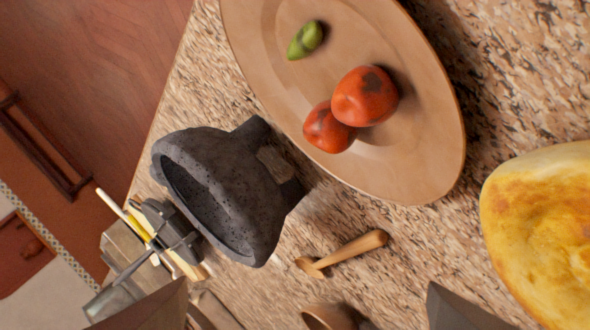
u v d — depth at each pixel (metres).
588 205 0.382
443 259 0.633
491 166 0.473
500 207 0.429
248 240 0.686
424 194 0.531
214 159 0.670
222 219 0.833
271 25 0.552
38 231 8.123
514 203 0.416
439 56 0.433
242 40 0.588
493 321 0.163
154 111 4.217
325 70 0.540
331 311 0.935
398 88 0.481
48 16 4.540
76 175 8.374
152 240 1.553
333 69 0.529
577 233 0.412
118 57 3.988
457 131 0.438
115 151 6.087
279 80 0.602
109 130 5.643
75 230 8.260
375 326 0.939
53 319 8.011
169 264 1.913
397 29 0.418
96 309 2.724
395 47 0.441
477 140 0.464
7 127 7.847
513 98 0.408
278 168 0.792
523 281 0.473
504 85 0.406
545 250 0.448
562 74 0.366
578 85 0.363
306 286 1.065
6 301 7.887
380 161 0.565
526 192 0.400
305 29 0.496
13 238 8.232
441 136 0.464
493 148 0.457
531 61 0.376
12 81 7.812
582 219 0.400
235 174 0.670
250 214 0.669
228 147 0.694
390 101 0.467
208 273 1.670
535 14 0.351
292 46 0.521
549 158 0.377
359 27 0.464
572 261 0.443
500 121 0.432
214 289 1.774
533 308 0.479
